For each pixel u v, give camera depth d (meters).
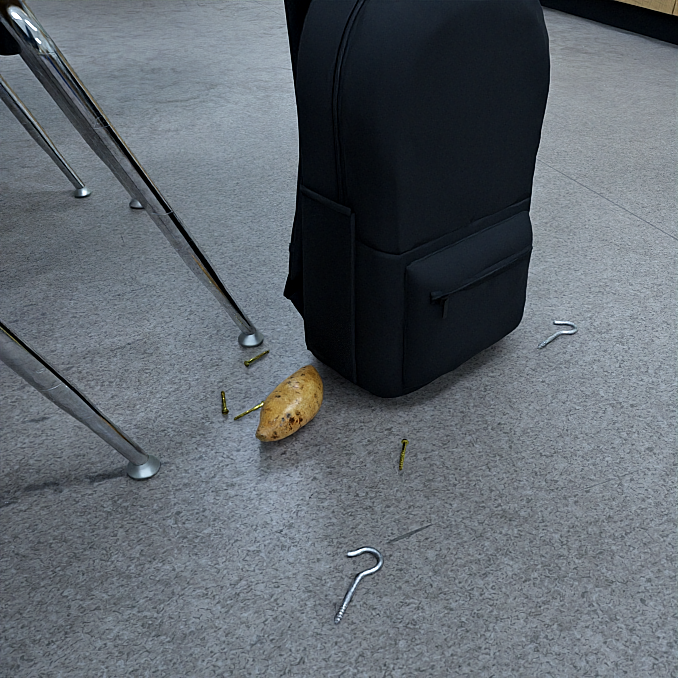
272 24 2.408
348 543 0.599
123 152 0.634
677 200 1.198
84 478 0.659
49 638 0.523
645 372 0.798
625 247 1.052
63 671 0.502
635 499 0.641
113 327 0.868
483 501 0.639
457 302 0.679
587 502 0.638
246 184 1.241
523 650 0.518
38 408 0.741
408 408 0.745
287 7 0.634
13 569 0.574
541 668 0.506
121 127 1.498
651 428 0.720
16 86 1.768
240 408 0.744
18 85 1.775
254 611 0.545
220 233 1.082
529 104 0.675
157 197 0.674
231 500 0.638
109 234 1.078
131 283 0.957
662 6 2.132
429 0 0.543
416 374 0.709
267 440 0.674
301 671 0.504
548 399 0.758
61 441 0.700
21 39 0.551
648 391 0.770
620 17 2.395
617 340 0.850
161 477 0.661
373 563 0.582
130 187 0.660
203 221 1.117
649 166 1.328
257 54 2.044
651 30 2.285
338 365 0.732
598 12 2.484
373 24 0.540
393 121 0.564
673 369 0.803
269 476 0.663
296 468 0.672
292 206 1.165
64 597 0.553
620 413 0.739
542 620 0.539
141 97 1.683
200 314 0.893
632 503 0.637
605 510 0.630
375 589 0.562
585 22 2.488
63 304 0.912
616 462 0.680
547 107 1.632
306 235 0.686
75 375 0.788
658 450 0.693
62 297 0.926
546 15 2.588
